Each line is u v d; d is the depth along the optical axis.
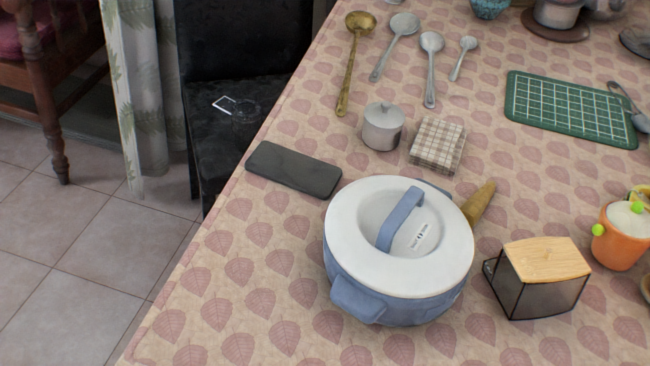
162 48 1.816
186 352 0.689
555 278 0.720
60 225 1.830
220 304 0.740
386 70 1.181
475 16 1.386
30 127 2.160
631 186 0.976
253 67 1.679
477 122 1.074
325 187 0.899
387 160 0.974
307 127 1.022
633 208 0.795
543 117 1.096
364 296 0.689
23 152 2.059
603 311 0.783
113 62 1.620
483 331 0.744
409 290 0.677
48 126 1.802
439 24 1.343
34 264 1.714
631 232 0.787
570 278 0.727
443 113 1.087
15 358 1.499
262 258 0.800
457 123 1.067
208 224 0.837
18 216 1.843
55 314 1.599
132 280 1.699
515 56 1.262
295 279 0.778
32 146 2.085
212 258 0.793
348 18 1.285
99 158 2.067
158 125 1.841
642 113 1.087
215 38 1.595
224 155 1.419
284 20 1.629
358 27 1.293
